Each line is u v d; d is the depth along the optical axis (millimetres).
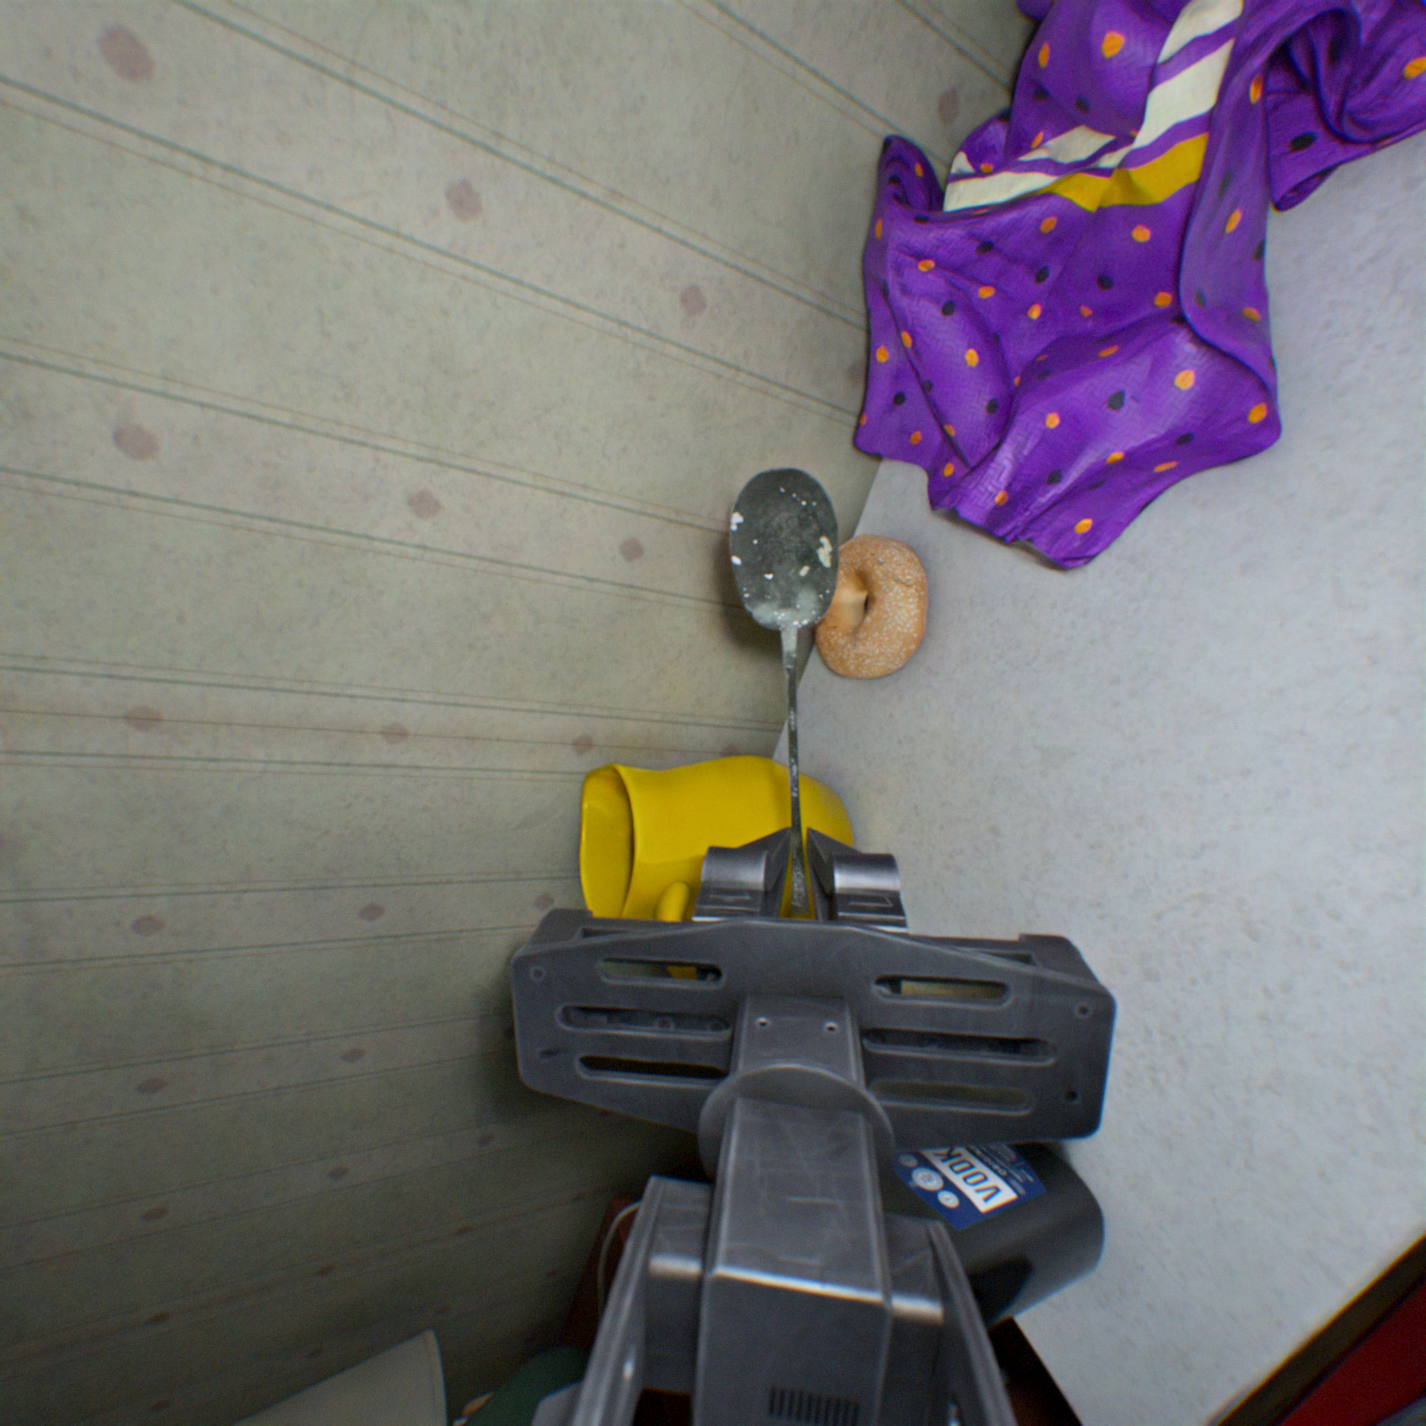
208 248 258
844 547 385
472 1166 577
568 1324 729
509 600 367
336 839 389
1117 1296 249
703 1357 105
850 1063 143
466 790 409
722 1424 108
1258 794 224
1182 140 212
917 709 361
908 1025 164
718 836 342
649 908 333
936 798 344
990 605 325
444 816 411
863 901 195
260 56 241
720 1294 102
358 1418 494
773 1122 128
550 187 292
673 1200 124
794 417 387
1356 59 172
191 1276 500
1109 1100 257
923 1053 166
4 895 331
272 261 267
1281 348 229
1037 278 291
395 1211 562
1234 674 233
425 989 467
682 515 386
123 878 350
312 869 391
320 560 321
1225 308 224
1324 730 210
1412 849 191
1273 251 234
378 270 281
